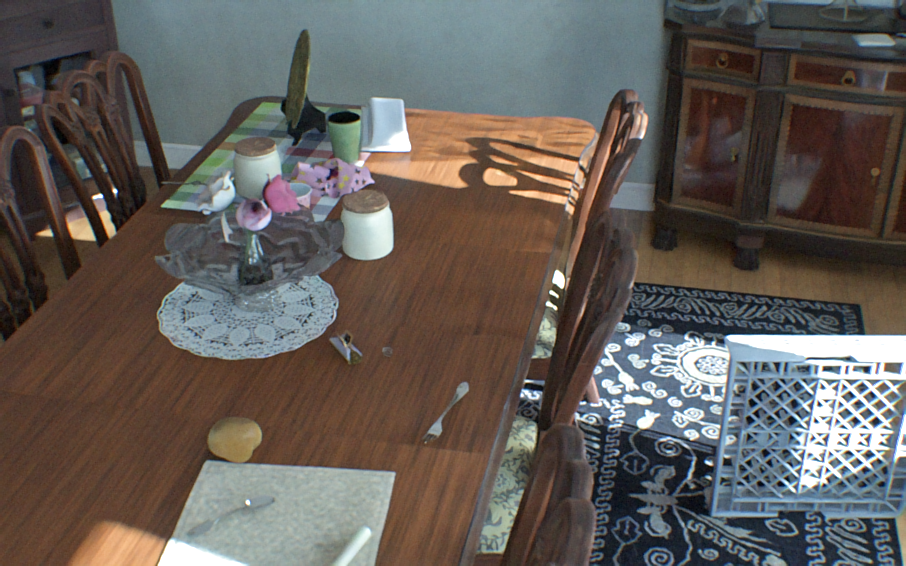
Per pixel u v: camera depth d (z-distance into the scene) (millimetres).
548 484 1815
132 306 2489
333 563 1777
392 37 4477
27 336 2387
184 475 1997
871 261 3997
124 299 2515
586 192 3137
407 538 1857
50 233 4455
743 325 3837
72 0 4157
